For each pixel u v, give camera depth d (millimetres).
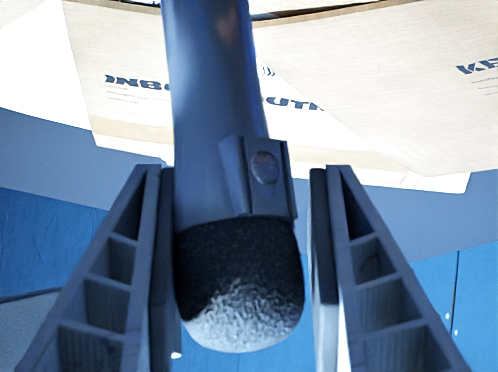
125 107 929
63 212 2726
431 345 145
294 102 880
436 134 914
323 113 895
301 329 1804
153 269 157
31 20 816
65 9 778
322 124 916
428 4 726
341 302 150
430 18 741
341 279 153
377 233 163
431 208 1140
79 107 966
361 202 170
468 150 951
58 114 987
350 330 144
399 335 144
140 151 1037
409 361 147
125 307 151
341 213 167
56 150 1093
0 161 1142
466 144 937
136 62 840
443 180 1043
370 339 143
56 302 148
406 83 819
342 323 148
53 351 143
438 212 1150
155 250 161
